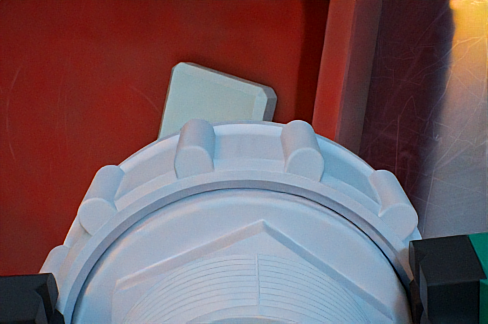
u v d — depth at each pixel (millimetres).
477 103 392
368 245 171
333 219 170
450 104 398
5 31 516
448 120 399
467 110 395
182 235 169
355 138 408
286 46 431
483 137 392
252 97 423
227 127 191
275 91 435
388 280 172
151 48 468
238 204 168
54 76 501
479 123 392
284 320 143
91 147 492
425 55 402
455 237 165
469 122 395
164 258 171
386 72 411
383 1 410
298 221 169
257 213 169
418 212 409
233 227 169
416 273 165
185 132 181
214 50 450
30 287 163
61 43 497
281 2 430
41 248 515
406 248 174
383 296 173
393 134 412
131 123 478
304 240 170
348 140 400
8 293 162
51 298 167
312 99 426
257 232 164
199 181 170
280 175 170
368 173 193
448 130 399
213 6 449
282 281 154
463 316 156
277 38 433
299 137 177
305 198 174
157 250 170
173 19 460
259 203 168
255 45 439
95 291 172
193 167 170
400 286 173
